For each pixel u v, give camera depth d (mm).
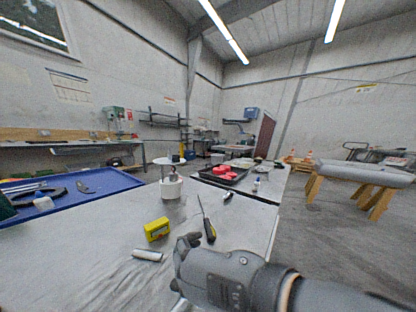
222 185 682
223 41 3496
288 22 2821
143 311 191
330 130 3562
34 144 1488
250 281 108
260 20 2811
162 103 3181
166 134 3558
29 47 1559
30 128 1738
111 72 2240
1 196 370
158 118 3218
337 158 3656
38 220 359
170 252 286
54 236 310
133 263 258
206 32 2888
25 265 243
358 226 1386
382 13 2510
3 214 375
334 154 3666
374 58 2812
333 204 1833
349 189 2440
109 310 190
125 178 756
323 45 3171
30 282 218
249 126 4796
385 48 2698
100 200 474
